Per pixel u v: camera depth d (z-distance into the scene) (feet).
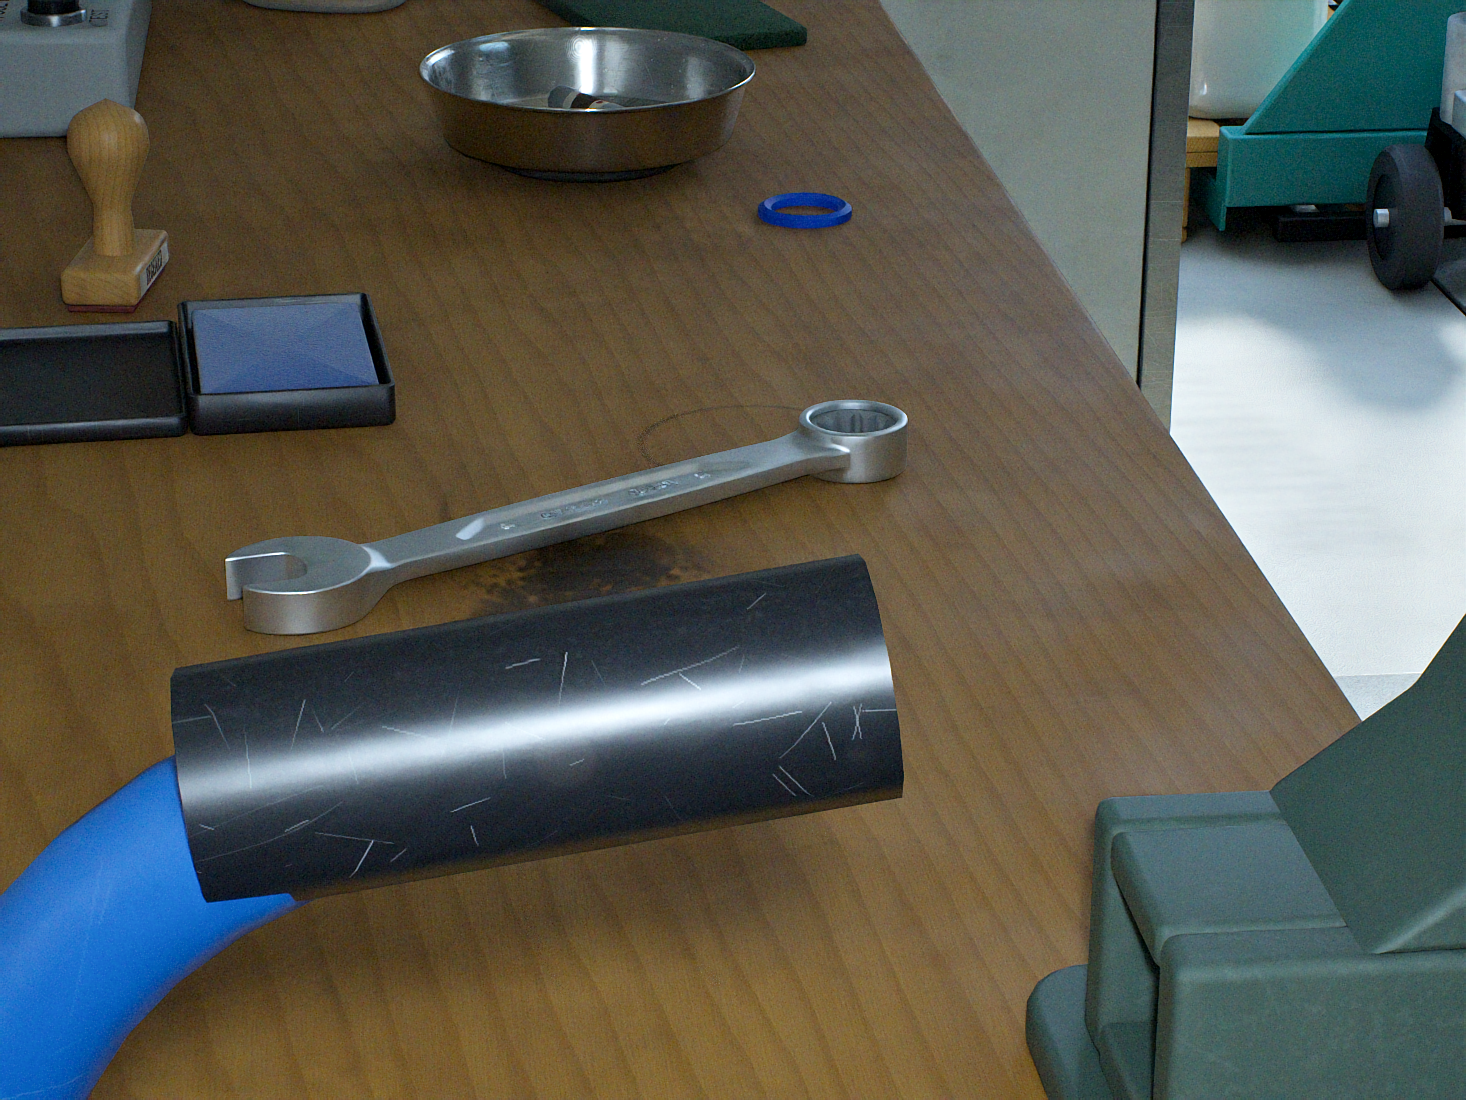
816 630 1.427
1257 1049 2.384
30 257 4.669
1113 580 3.641
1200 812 2.576
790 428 4.067
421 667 1.426
